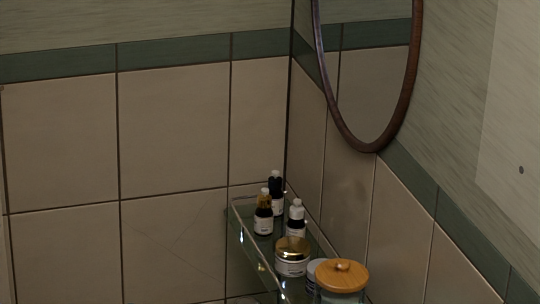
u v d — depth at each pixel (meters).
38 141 1.959
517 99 1.302
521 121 1.299
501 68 1.328
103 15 1.890
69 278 2.110
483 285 1.439
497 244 1.392
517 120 1.308
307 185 2.043
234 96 2.044
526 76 1.276
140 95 1.982
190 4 1.933
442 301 1.562
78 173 2.014
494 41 1.336
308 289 1.850
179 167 2.075
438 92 1.498
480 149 1.404
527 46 1.265
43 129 1.951
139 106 1.992
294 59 2.031
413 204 1.618
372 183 1.755
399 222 1.672
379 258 1.762
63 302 2.130
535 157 1.279
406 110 1.602
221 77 2.018
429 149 1.546
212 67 2.003
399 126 1.631
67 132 1.969
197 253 2.177
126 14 1.903
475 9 1.371
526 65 1.273
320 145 1.954
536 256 1.304
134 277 2.156
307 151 2.021
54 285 2.106
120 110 1.983
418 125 1.570
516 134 1.314
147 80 1.973
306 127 2.010
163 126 2.026
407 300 1.678
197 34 1.963
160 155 2.051
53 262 2.082
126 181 2.053
